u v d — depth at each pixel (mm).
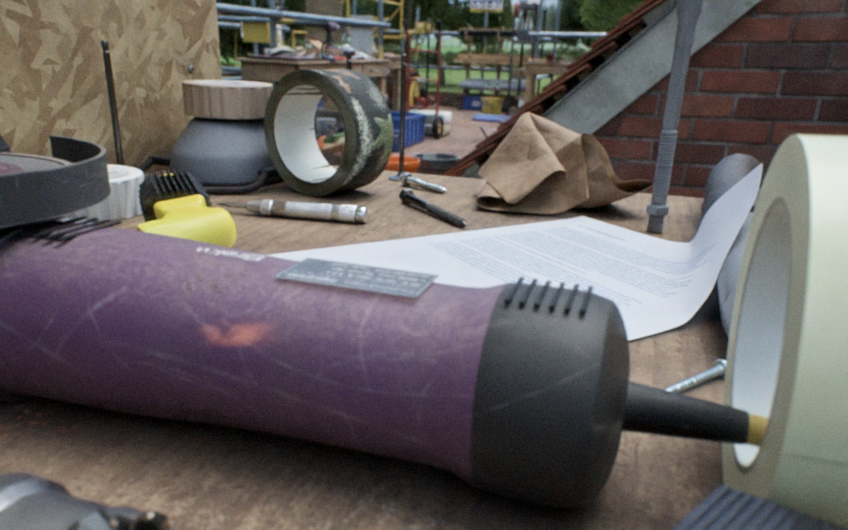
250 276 233
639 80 2288
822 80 2159
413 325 210
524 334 198
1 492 158
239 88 656
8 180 244
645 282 434
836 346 153
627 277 442
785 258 235
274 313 221
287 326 218
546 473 195
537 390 191
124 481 227
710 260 412
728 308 332
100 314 232
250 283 229
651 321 370
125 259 241
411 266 449
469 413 197
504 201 618
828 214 162
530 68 8742
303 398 218
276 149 657
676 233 559
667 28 2221
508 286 220
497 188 618
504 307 206
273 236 511
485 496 225
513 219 587
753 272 241
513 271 445
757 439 203
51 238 251
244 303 224
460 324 207
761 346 245
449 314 211
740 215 410
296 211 557
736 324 251
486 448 198
